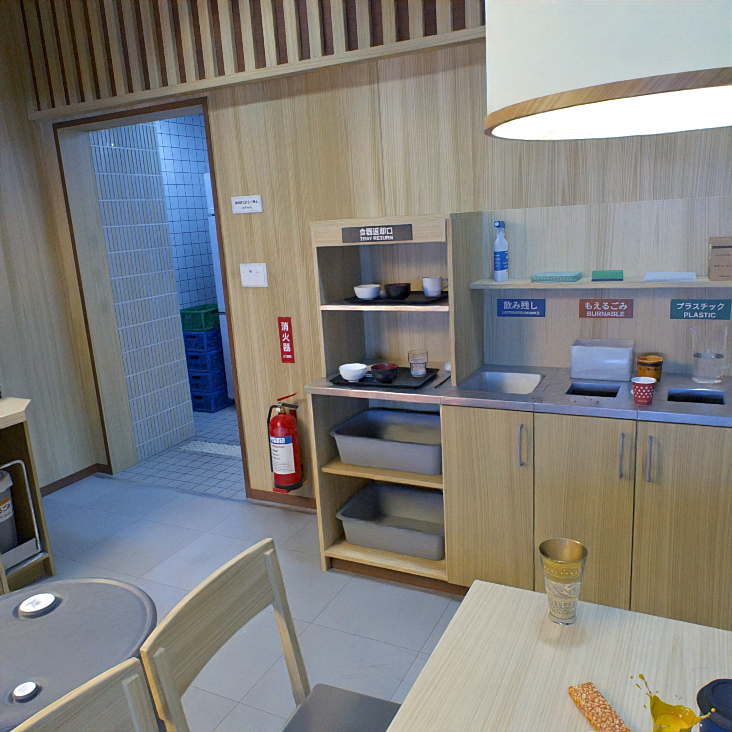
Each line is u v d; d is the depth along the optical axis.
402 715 1.049
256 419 3.504
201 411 5.401
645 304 2.481
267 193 3.141
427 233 2.397
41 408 3.813
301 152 3.007
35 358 3.762
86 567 3.008
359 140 2.866
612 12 0.414
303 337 3.243
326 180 2.984
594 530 2.233
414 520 3.042
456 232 2.413
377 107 2.794
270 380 3.400
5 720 1.074
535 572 2.371
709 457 2.013
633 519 2.182
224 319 5.174
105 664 1.202
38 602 1.423
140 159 4.196
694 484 2.051
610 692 1.070
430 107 2.692
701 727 0.894
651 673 1.107
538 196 2.583
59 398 3.919
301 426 3.379
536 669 1.134
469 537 2.460
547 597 1.339
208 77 3.056
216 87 3.078
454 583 2.538
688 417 2.011
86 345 3.971
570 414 2.188
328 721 1.416
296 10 2.795
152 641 1.148
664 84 0.406
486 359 2.819
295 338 3.266
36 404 3.783
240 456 4.321
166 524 3.394
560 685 1.092
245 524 3.338
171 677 1.162
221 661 2.303
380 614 2.517
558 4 0.438
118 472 4.165
